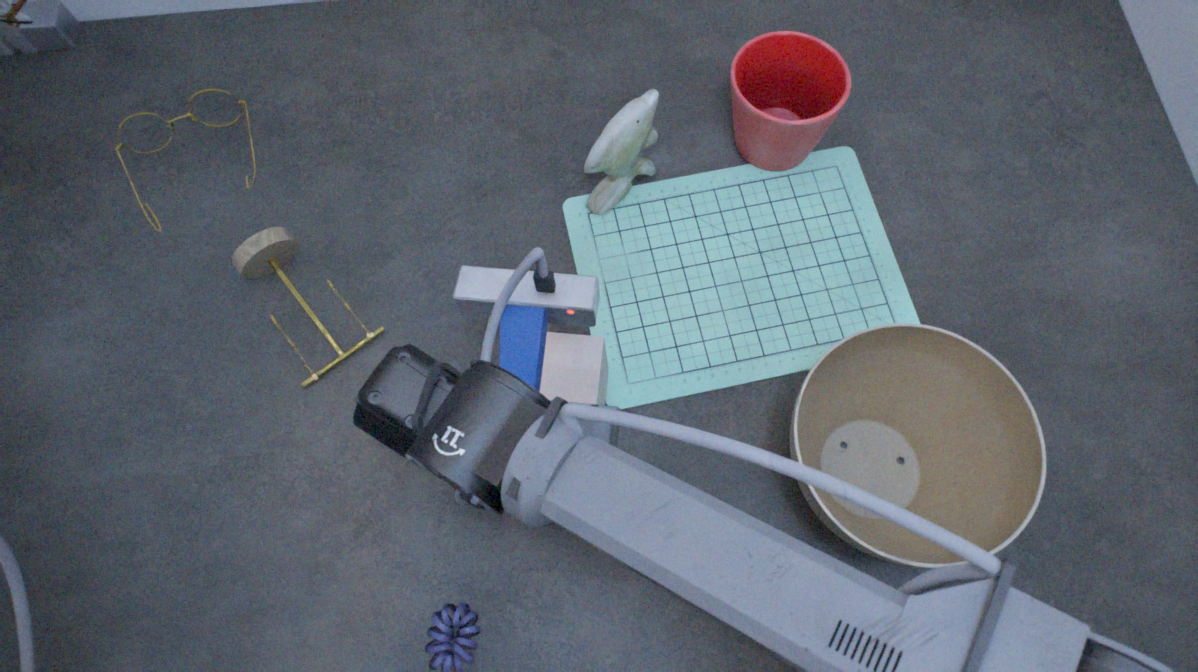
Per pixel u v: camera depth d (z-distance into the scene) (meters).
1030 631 0.271
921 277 0.745
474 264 0.751
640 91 0.821
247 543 0.659
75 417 0.698
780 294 0.736
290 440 0.690
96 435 0.692
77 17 0.849
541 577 0.649
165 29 0.851
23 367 0.715
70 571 0.651
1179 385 0.707
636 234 0.758
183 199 0.776
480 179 0.784
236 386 0.708
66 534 0.662
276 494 0.674
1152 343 0.721
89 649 0.630
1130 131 0.803
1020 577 0.649
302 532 0.662
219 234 0.762
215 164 0.790
